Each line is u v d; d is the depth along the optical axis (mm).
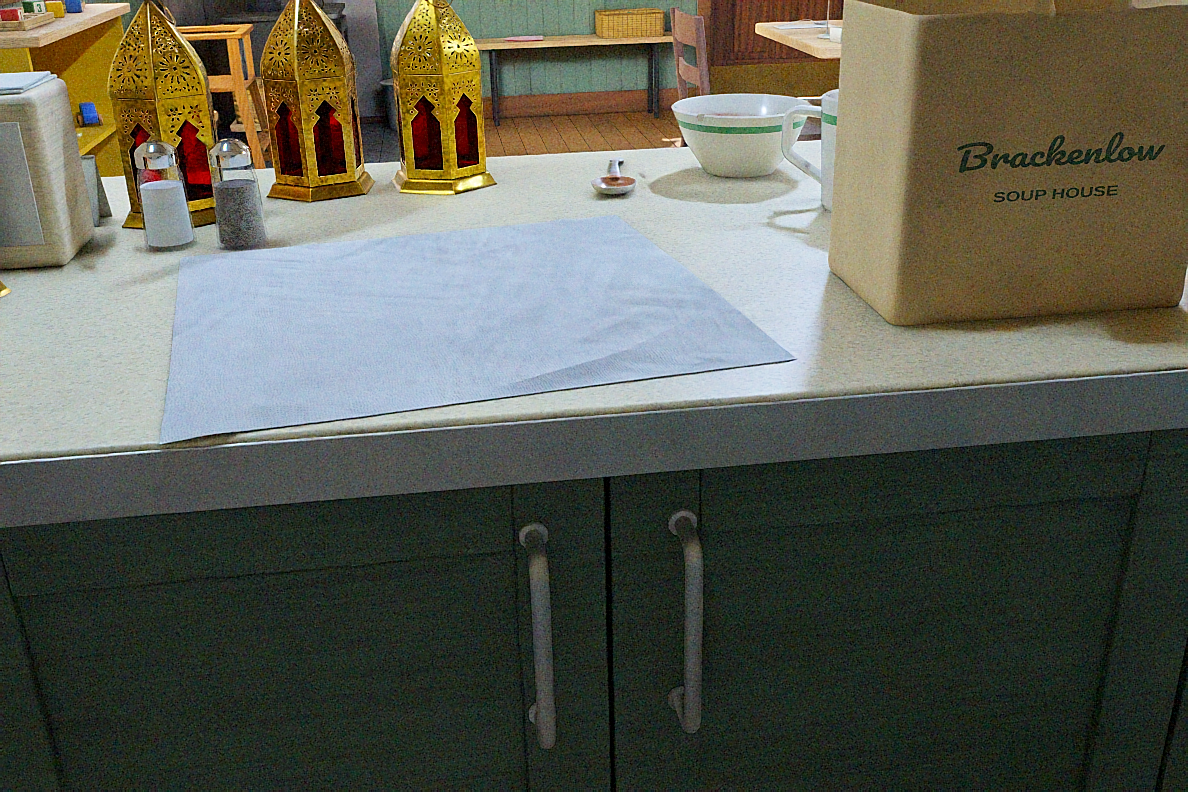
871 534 736
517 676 741
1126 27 700
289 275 887
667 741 769
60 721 708
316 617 704
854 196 806
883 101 741
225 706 720
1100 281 764
